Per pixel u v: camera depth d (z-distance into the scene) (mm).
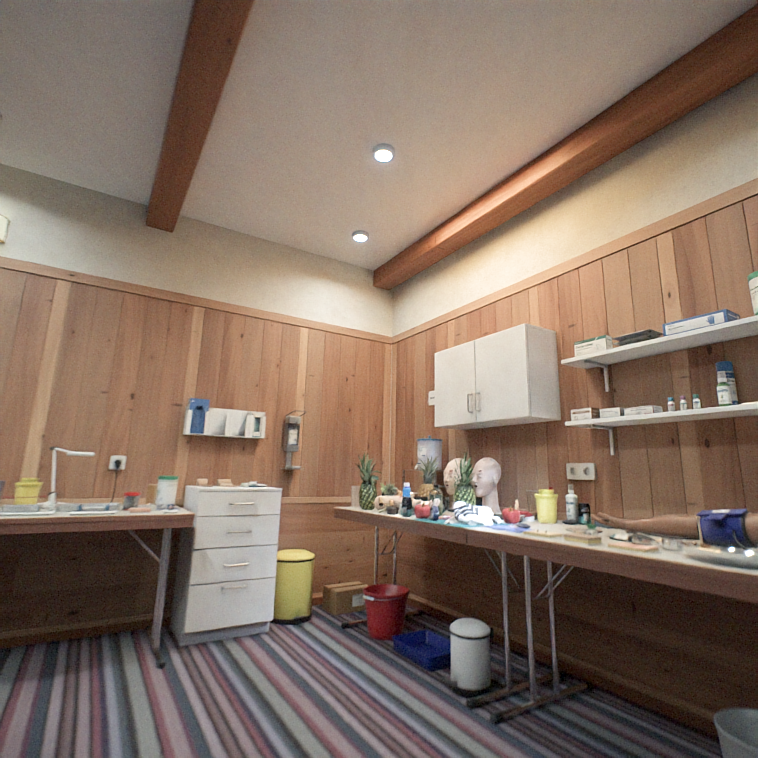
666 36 1931
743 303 1882
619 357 2209
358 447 3819
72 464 2768
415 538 3512
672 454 2036
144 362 3071
